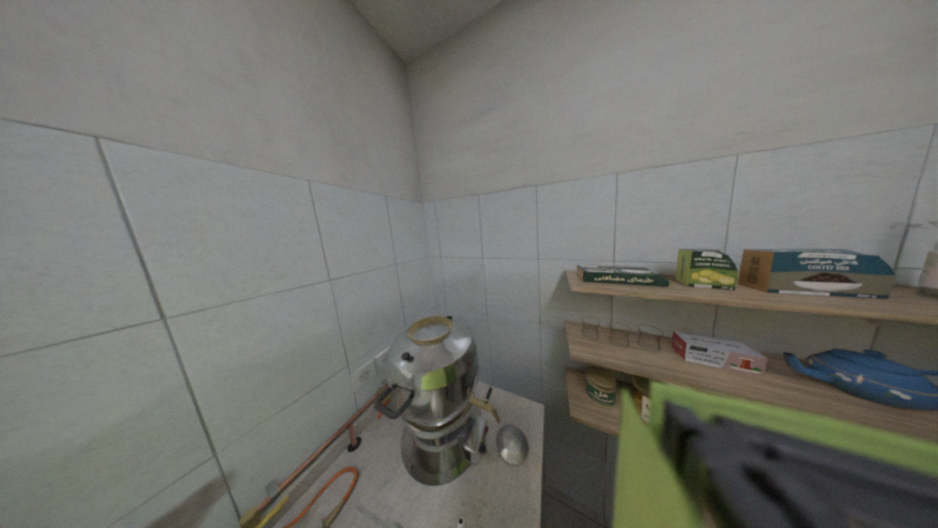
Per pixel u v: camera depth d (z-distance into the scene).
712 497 0.070
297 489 0.437
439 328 0.544
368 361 0.633
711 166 0.470
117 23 0.271
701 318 0.529
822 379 0.369
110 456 0.263
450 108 0.764
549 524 0.761
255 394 0.392
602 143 0.560
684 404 0.103
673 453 0.091
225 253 0.358
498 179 0.725
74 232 0.245
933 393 0.305
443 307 0.985
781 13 0.389
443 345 0.474
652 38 0.477
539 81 0.606
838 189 0.395
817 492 0.062
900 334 0.392
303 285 0.470
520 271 0.751
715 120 0.454
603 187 0.578
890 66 0.348
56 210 0.236
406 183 0.814
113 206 0.267
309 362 0.479
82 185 0.250
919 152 0.349
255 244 0.395
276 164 0.427
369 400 0.601
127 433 0.273
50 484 0.231
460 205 0.824
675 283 0.461
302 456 0.463
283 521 0.407
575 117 0.579
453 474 0.456
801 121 0.400
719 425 0.083
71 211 0.244
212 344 0.343
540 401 0.815
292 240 0.452
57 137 0.238
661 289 0.424
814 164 0.402
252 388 0.388
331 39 0.540
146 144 0.289
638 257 0.569
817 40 0.376
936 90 0.333
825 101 0.384
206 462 0.335
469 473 0.473
